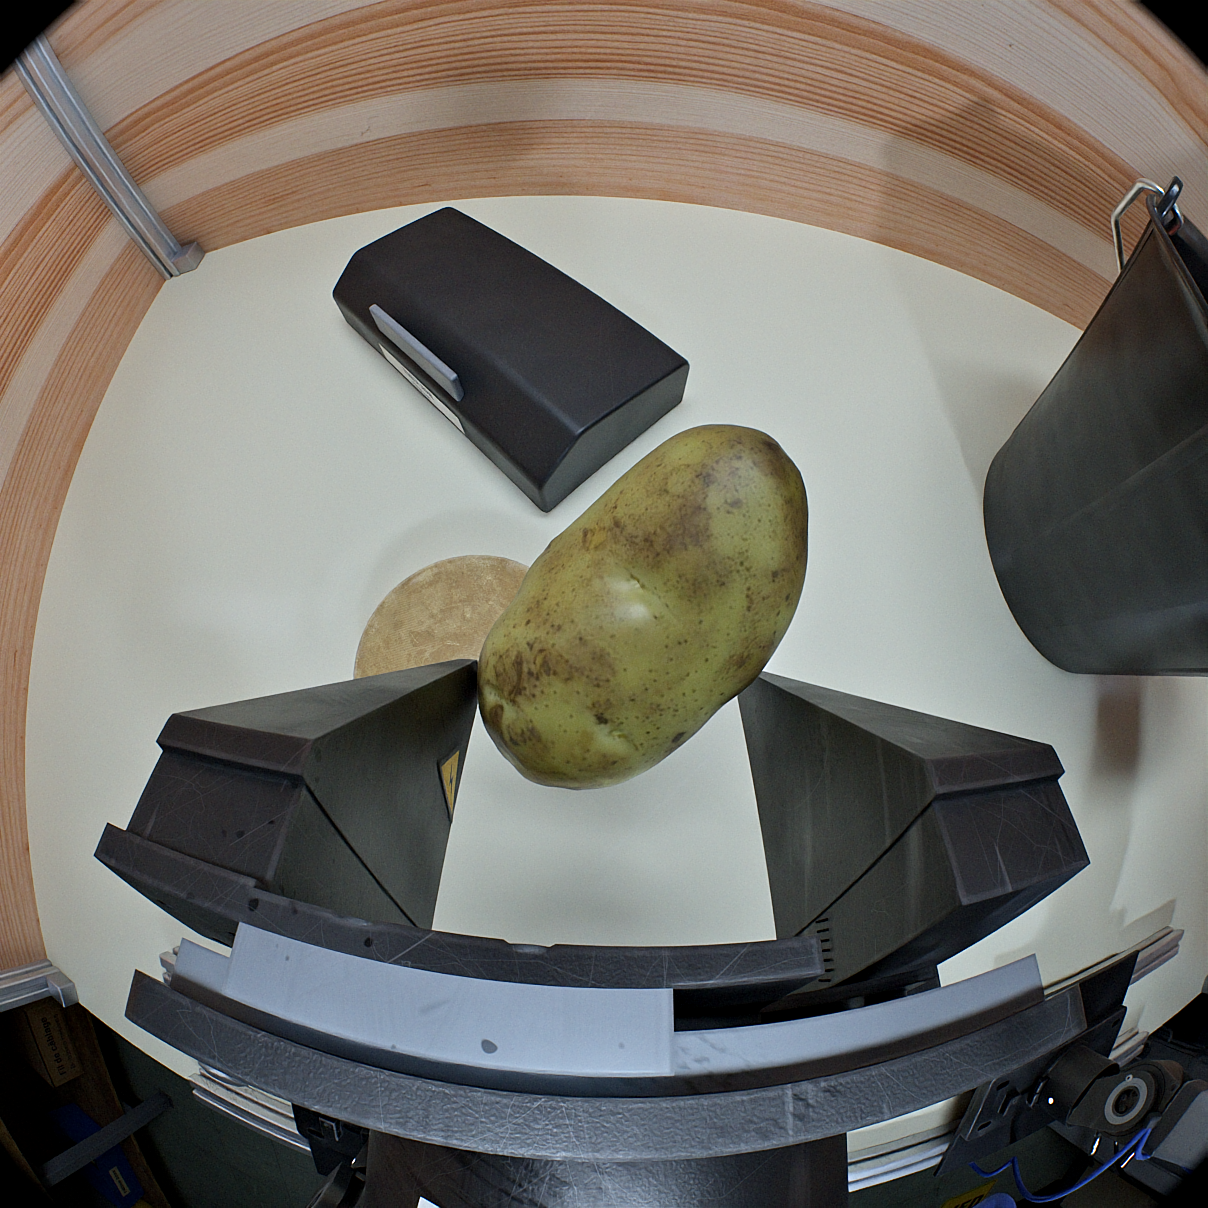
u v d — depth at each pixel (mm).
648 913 286
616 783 131
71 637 314
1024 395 369
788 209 391
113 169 222
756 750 129
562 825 297
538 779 130
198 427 354
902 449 350
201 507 337
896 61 197
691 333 367
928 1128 233
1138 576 183
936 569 331
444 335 298
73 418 330
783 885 99
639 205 403
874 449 349
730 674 117
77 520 337
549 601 120
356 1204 108
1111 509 191
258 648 316
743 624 111
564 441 282
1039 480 257
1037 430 261
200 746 52
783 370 362
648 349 301
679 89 277
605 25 218
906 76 208
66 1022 558
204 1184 600
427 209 404
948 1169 189
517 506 336
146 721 302
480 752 305
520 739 122
